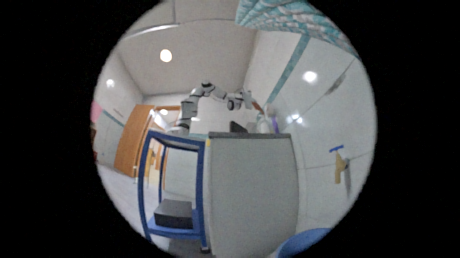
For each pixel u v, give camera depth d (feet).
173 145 2.095
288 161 1.304
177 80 5.920
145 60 3.194
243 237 0.567
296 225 0.602
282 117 1.869
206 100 7.024
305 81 1.068
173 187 3.427
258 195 0.988
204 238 0.579
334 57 0.369
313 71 0.837
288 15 0.300
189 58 4.404
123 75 2.641
